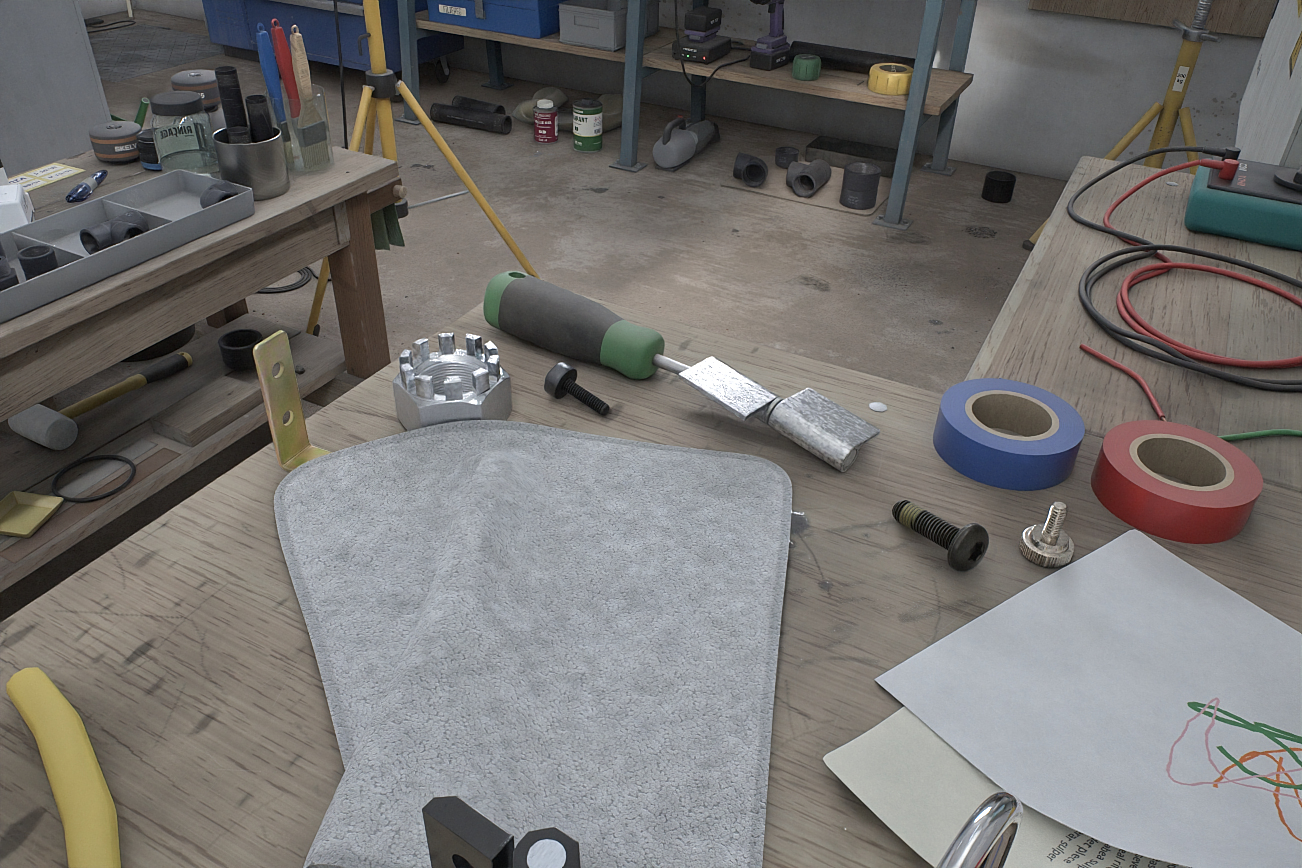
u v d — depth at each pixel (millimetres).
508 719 308
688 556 383
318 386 1831
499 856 218
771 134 3523
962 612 367
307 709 322
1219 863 258
